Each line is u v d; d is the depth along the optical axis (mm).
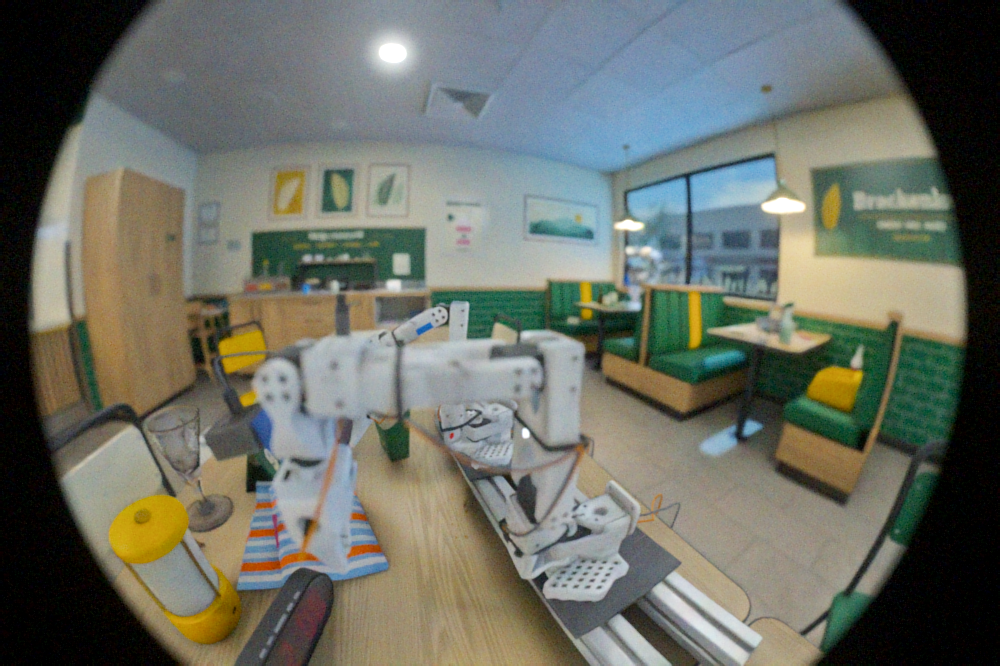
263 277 2582
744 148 2127
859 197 1172
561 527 183
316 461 147
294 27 1084
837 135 1209
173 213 1665
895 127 706
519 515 209
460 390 154
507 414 467
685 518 1050
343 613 192
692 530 968
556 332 3858
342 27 1209
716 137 2391
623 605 184
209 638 98
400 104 2307
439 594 238
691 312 2393
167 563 101
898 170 797
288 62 1396
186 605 99
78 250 852
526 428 202
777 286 2063
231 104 1642
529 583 256
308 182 2874
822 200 1495
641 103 2117
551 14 1233
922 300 773
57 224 644
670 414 2088
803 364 1777
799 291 1820
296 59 1392
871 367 1175
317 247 3026
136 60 636
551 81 1979
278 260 2887
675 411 2040
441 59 1702
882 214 1013
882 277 1086
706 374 1893
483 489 378
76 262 844
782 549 694
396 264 3360
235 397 160
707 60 1335
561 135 3000
